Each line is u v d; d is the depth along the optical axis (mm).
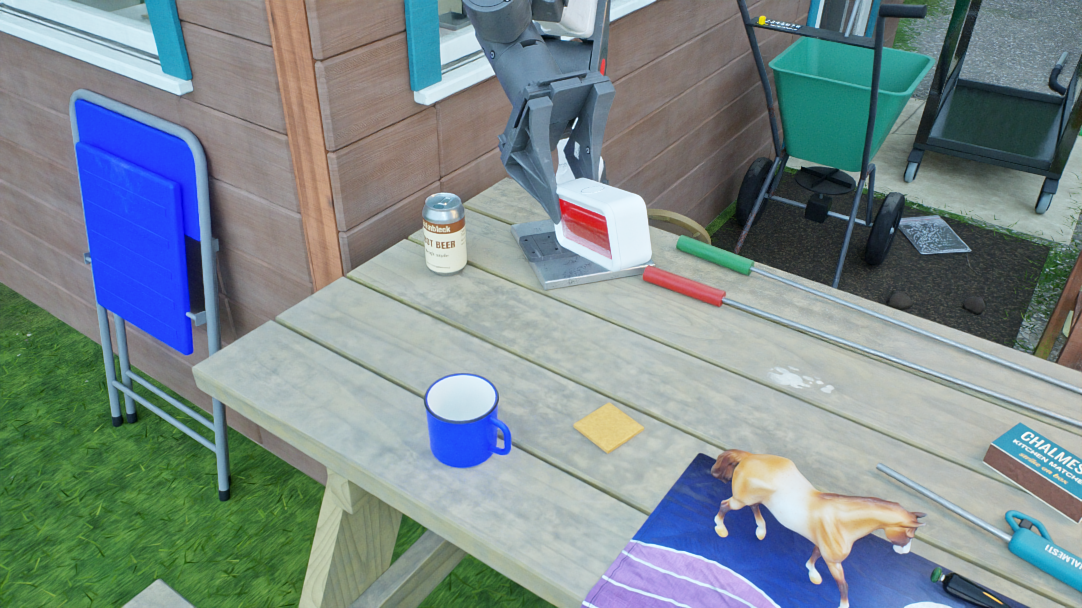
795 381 1143
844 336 1229
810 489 818
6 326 2439
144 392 2221
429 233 1294
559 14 829
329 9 1244
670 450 1032
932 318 2559
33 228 2255
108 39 1647
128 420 2109
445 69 1540
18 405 2171
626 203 705
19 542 1817
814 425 1073
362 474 1003
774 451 1034
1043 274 2775
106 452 2039
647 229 716
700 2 2299
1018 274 2772
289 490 1952
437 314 1256
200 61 1442
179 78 1480
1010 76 4327
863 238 2946
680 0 2193
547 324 1240
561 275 1317
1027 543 897
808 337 1225
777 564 894
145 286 1750
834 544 793
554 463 1016
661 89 2286
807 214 2840
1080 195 3246
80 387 2233
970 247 2909
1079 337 1753
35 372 2279
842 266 2607
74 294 2311
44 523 1860
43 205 2140
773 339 1220
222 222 1658
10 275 2546
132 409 2098
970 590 847
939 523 945
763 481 830
